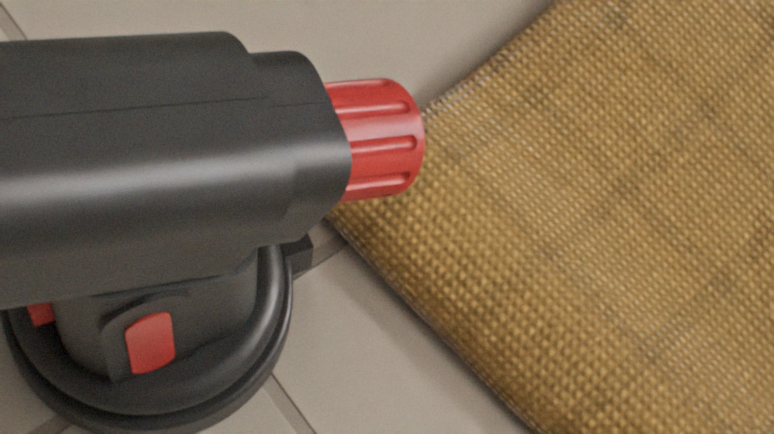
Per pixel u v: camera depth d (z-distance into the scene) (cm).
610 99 29.7
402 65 29.9
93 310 22.9
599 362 27.3
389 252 27.9
